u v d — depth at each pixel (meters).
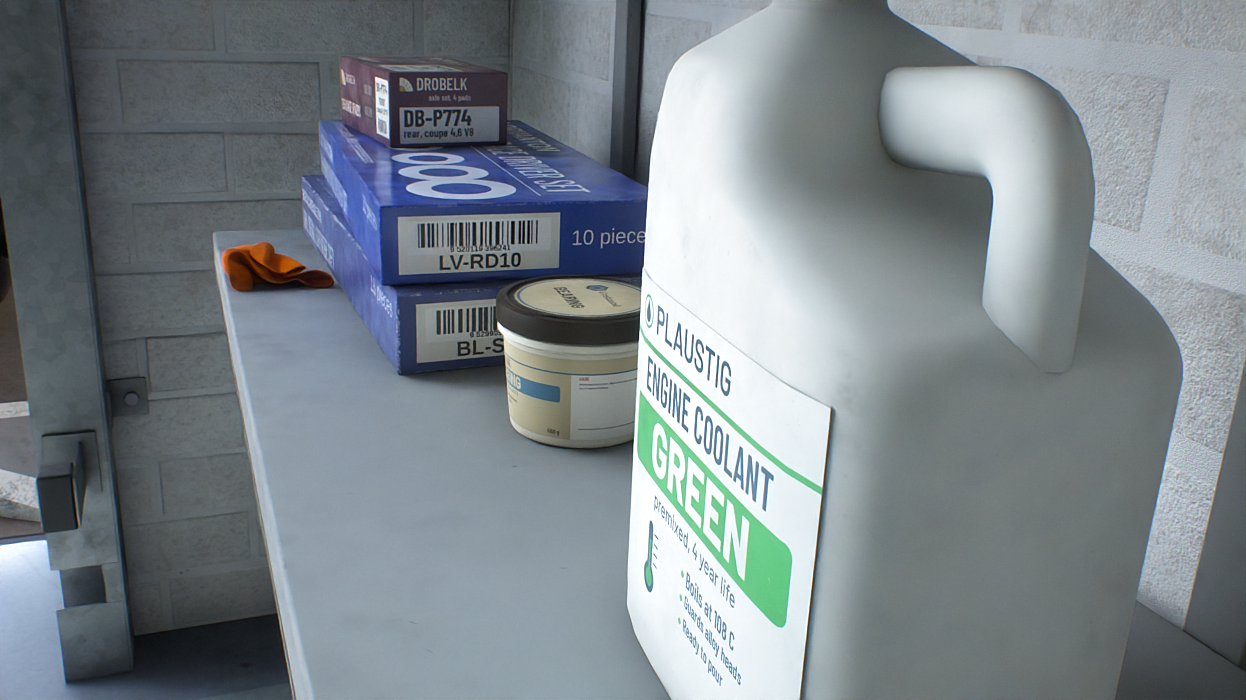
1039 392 0.301
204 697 1.411
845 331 0.305
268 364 0.777
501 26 1.458
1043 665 0.334
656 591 0.437
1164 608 0.538
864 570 0.310
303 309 0.902
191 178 1.376
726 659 0.374
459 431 0.679
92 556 1.391
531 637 0.473
